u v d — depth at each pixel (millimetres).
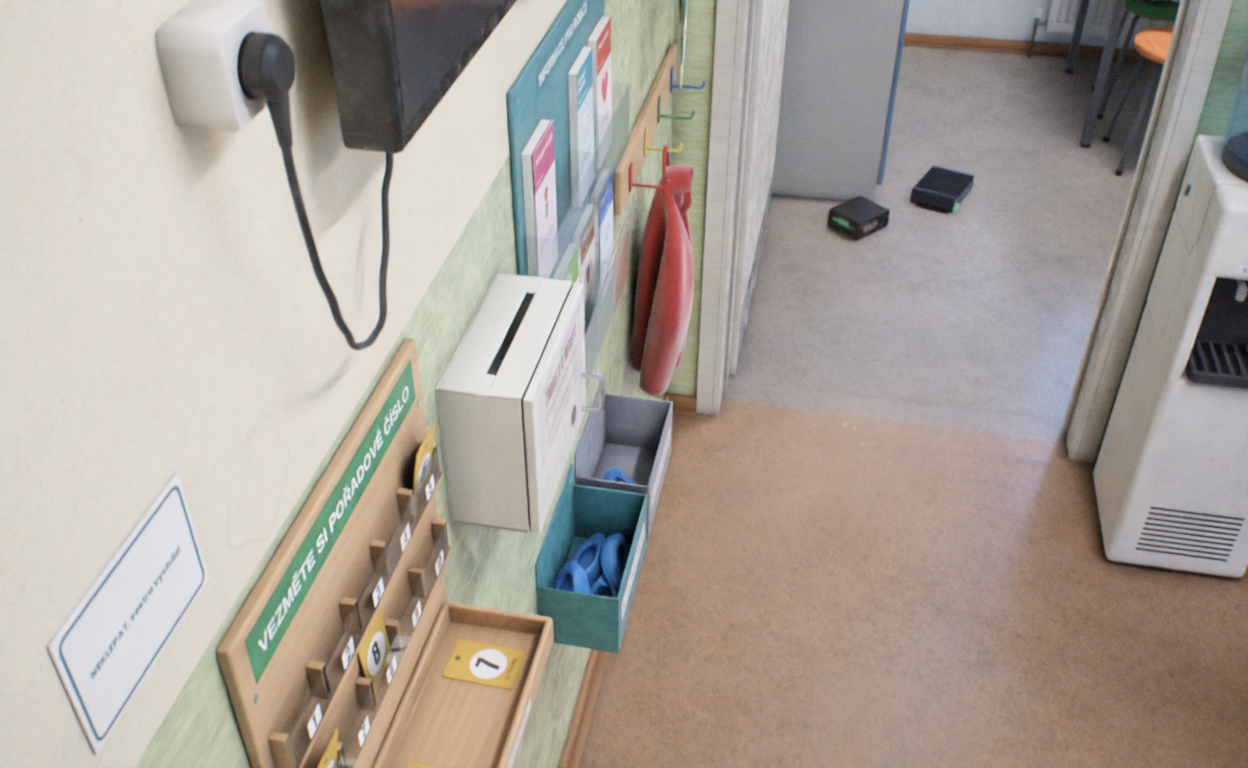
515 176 1494
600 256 2014
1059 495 3035
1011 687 2565
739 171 2935
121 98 683
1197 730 2472
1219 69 2485
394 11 855
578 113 1731
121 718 764
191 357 794
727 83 2710
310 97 920
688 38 2678
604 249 2041
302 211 799
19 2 586
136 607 760
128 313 717
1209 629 2687
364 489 1098
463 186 1315
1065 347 3536
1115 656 2629
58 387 659
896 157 4494
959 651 2642
